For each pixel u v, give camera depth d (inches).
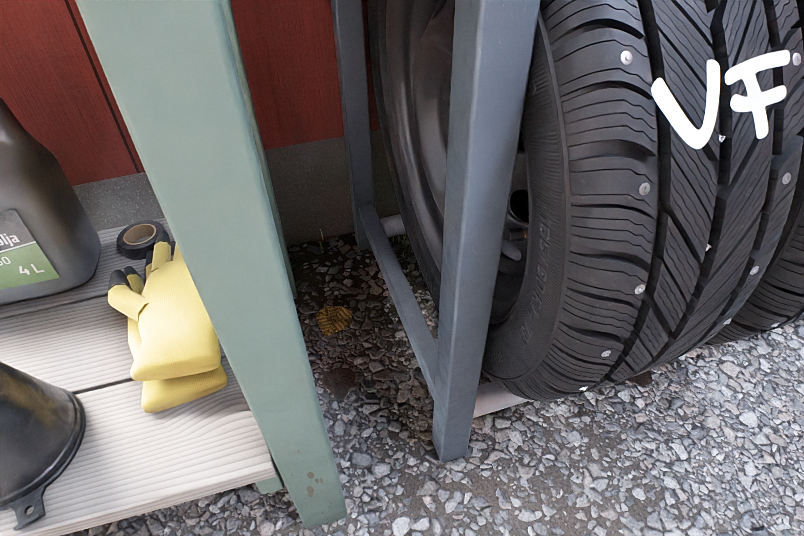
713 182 10.64
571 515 21.76
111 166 27.58
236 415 18.33
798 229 13.92
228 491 22.85
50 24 22.16
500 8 9.66
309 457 17.16
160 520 21.89
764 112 10.33
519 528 21.44
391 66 24.81
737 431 24.37
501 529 21.43
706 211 10.93
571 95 10.25
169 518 21.95
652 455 23.65
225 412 18.43
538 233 12.84
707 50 9.80
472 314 16.23
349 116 27.73
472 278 15.00
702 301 12.62
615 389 26.38
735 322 17.35
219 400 18.80
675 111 9.81
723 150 10.64
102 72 24.25
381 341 29.08
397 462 23.77
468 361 18.11
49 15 21.91
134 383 19.40
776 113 10.74
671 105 9.76
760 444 23.81
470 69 10.63
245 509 22.24
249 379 13.31
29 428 15.78
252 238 10.26
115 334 21.22
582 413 25.41
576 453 23.86
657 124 10.22
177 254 22.32
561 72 10.21
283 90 27.75
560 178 11.11
